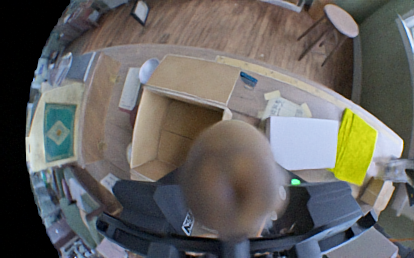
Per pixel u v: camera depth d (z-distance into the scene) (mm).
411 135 483
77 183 941
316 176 398
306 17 1223
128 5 1041
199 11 1174
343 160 381
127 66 346
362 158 384
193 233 399
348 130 378
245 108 376
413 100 457
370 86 1004
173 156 374
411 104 488
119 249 847
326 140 321
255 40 1236
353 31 615
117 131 363
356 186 410
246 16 1206
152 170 292
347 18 608
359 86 1178
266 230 249
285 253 52
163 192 51
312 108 382
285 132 316
